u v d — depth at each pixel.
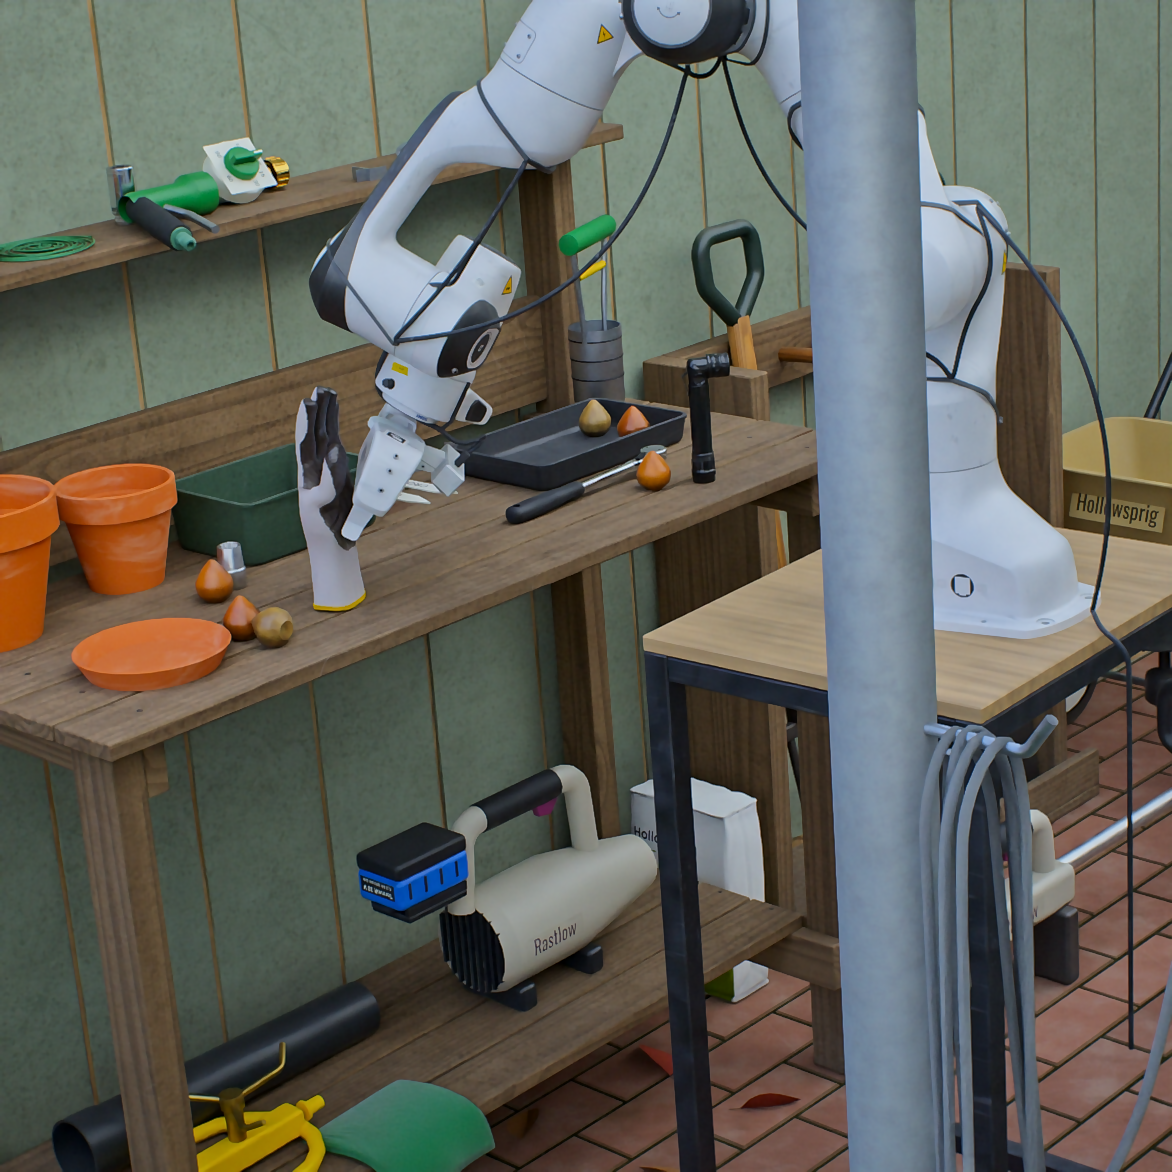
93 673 2.512
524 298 3.389
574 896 3.213
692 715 3.737
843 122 1.040
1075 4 4.260
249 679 2.519
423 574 2.786
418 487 3.091
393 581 2.771
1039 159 4.260
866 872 1.146
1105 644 2.413
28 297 2.871
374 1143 2.897
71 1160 2.901
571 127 2.436
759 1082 3.422
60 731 2.432
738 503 2.991
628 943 3.344
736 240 3.736
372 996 3.138
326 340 3.199
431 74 3.251
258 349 3.123
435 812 3.483
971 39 4.067
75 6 2.851
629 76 3.514
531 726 3.593
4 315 2.852
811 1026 3.561
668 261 3.636
